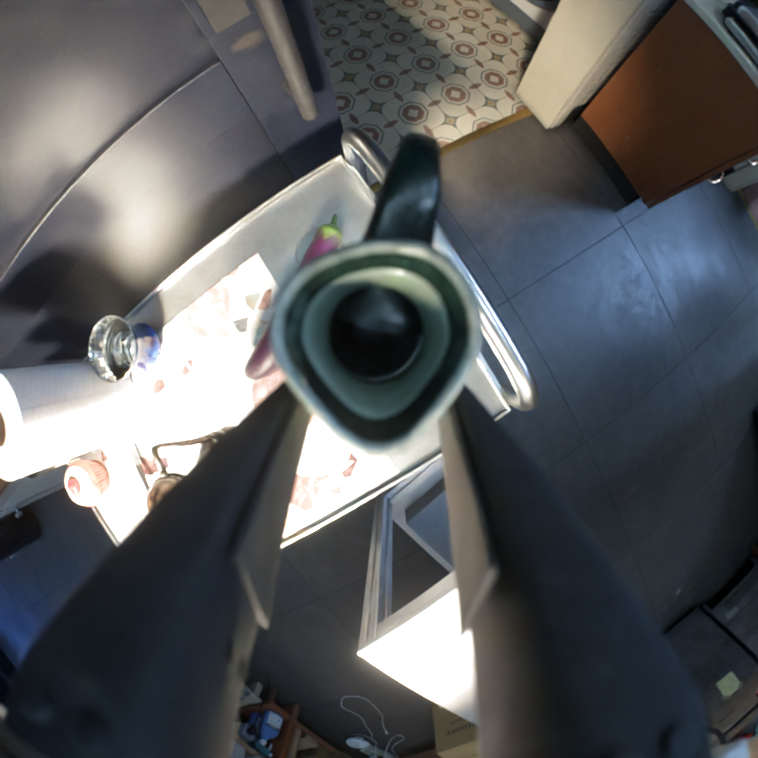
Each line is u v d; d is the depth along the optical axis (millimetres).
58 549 1474
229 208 612
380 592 712
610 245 1288
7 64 113
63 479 1023
